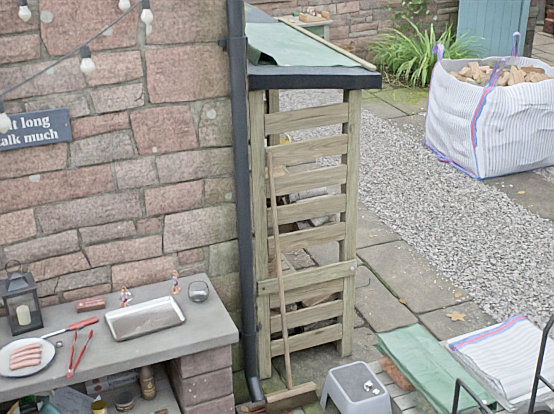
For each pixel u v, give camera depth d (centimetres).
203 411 313.2
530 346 379.9
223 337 293.8
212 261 337.5
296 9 887.2
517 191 602.2
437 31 977.3
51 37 268.1
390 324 438.5
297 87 319.4
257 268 361.4
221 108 306.2
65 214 300.6
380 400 349.5
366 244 527.2
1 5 257.4
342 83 327.1
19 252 299.7
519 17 930.2
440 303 457.8
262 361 389.2
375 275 489.4
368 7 922.5
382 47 928.8
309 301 392.2
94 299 313.4
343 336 403.9
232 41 286.7
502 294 465.6
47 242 302.4
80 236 308.4
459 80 660.9
